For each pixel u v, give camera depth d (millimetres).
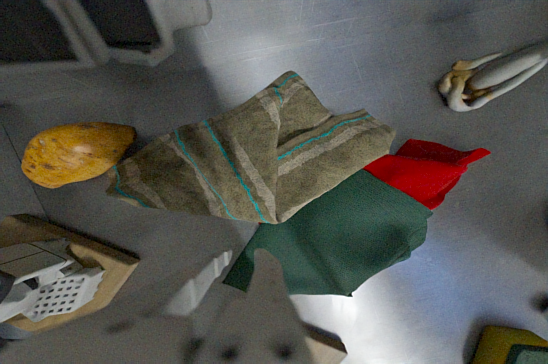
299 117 176
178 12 77
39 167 139
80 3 52
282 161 173
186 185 176
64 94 174
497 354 189
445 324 206
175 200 172
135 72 165
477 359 204
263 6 128
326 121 172
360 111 178
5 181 182
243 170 166
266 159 160
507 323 207
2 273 111
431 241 196
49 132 132
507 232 197
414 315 204
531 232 198
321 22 152
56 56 51
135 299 53
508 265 201
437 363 210
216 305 198
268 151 160
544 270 202
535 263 201
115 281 178
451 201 193
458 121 185
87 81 164
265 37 155
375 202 168
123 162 178
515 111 186
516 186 193
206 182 172
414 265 199
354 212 174
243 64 176
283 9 133
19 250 132
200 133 174
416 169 156
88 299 173
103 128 146
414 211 169
